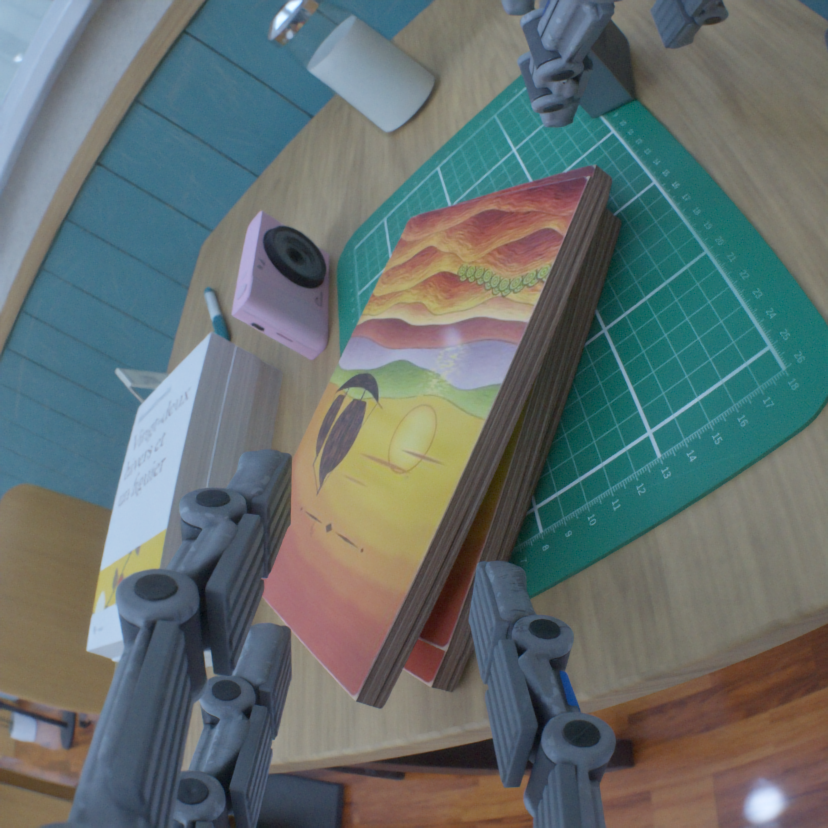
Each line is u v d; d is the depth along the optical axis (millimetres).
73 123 739
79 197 824
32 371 1105
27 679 841
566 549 214
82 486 1432
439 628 213
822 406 164
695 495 185
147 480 395
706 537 179
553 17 153
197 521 129
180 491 352
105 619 367
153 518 359
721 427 187
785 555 158
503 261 239
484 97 399
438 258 281
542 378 229
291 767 289
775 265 191
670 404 205
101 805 62
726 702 781
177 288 985
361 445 263
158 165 804
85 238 884
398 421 248
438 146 416
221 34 665
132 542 375
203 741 140
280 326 392
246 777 126
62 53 606
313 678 288
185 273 962
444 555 204
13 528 976
